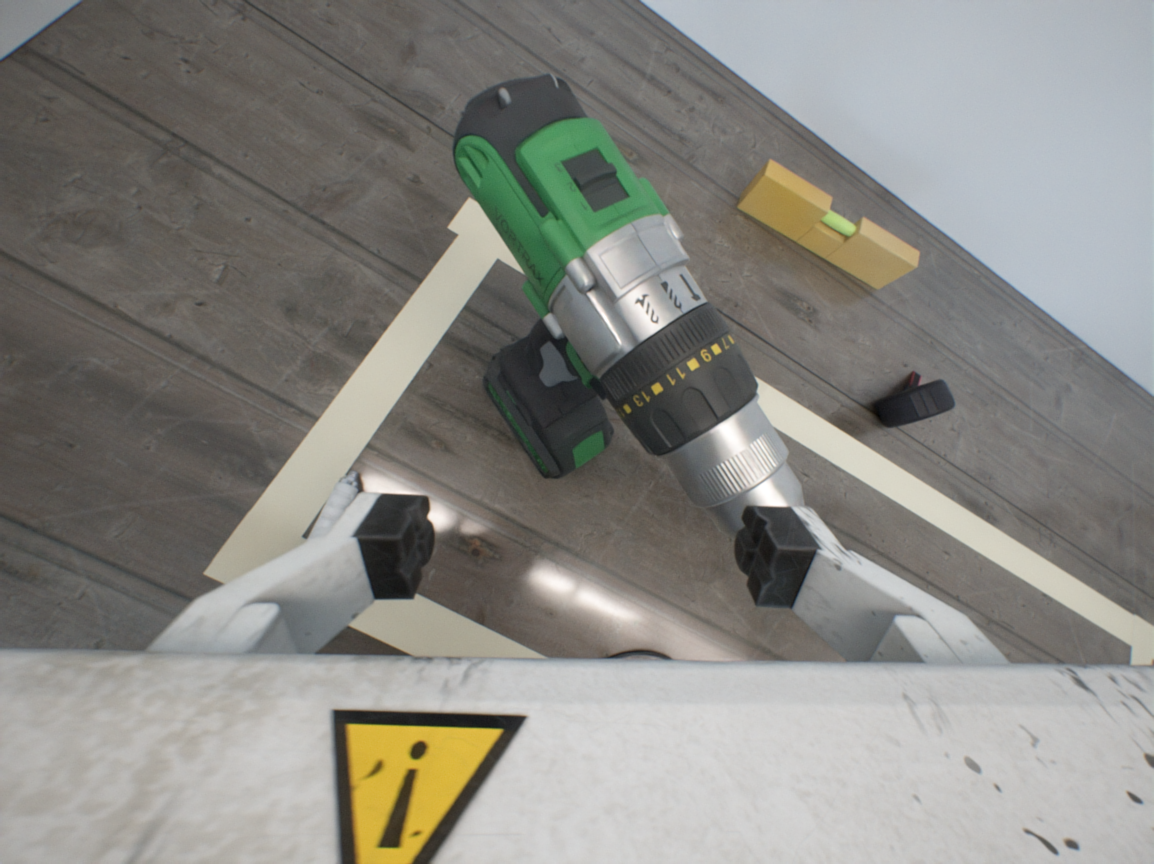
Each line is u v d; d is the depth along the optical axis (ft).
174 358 0.984
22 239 0.946
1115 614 1.675
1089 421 1.846
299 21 1.208
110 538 0.896
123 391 0.947
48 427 0.901
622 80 1.484
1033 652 1.526
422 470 1.085
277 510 0.985
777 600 0.307
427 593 1.039
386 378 1.100
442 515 1.079
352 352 1.090
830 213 1.447
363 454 1.055
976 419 1.658
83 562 0.877
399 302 1.144
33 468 0.882
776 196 1.427
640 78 1.508
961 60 1.337
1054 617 1.584
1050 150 1.426
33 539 0.863
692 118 1.540
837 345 1.533
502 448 1.149
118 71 1.059
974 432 1.642
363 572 0.280
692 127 1.532
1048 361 1.842
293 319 1.067
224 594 0.220
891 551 1.435
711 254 1.453
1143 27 1.130
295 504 0.996
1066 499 1.717
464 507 1.097
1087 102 1.294
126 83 1.059
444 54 1.314
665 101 1.520
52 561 0.865
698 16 1.535
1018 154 1.472
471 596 1.064
